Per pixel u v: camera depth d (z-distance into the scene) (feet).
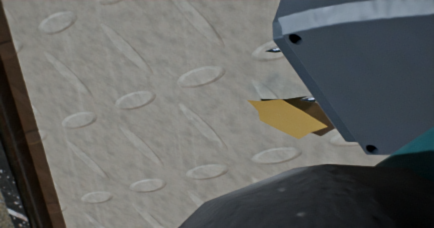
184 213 1.523
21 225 1.761
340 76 0.968
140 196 1.551
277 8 0.998
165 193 1.504
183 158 1.400
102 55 1.300
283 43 0.986
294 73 1.138
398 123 0.980
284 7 0.968
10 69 1.444
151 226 1.612
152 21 1.193
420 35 0.873
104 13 1.227
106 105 1.392
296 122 1.184
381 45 0.906
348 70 0.955
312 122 1.160
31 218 1.727
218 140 1.322
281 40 0.984
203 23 1.149
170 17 1.170
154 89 1.302
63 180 1.639
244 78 1.191
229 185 1.396
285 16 0.958
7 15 1.338
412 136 0.985
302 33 0.946
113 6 1.207
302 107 1.179
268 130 1.249
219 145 1.330
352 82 0.966
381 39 0.900
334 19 0.915
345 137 1.056
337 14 0.912
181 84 1.264
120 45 1.263
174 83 1.270
